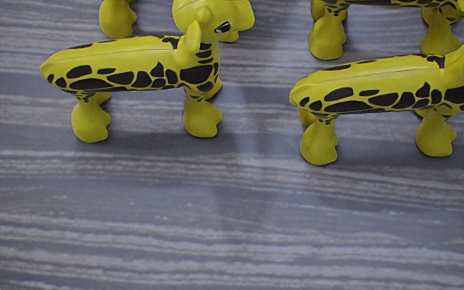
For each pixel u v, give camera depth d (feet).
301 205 1.288
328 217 1.279
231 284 1.266
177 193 1.309
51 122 1.357
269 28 1.366
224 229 1.288
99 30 1.391
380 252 1.259
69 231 1.309
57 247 1.304
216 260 1.277
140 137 1.338
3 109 1.370
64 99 1.365
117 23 1.345
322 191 1.290
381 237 1.265
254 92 1.340
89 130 1.304
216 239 1.286
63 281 1.290
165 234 1.294
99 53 1.168
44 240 1.309
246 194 1.299
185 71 1.166
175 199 1.307
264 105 1.333
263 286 1.261
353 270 1.256
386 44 1.342
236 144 1.321
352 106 1.145
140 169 1.324
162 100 1.350
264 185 1.301
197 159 1.320
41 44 1.394
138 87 1.189
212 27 1.037
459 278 1.240
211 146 1.324
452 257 1.248
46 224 1.315
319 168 1.300
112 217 1.308
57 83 1.200
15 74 1.384
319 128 1.239
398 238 1.262
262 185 1.301
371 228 1.269
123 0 1.329
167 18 1.386
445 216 1.264
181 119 1.339
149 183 1.317
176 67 1.162
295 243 1.274
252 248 1.277
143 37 1.174
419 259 1.252
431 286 1.240
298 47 1.353
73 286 1.286
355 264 1.258
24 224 1.318
